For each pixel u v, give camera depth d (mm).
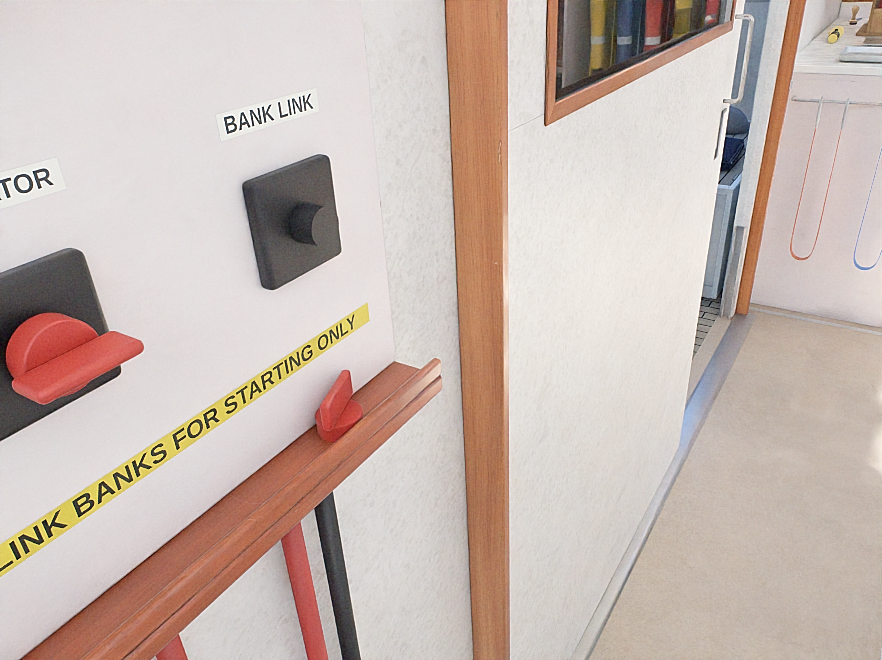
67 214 311
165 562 393
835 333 2467
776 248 2561
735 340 2451
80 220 316
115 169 325
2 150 282
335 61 433
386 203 597
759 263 2618
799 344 2414
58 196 305
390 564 750
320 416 486
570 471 1097
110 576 376
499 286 703
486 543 896
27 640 342
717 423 2050
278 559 581
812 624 1444
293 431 480
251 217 396
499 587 922
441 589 881
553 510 1066
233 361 417
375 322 534
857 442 1943
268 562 570
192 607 371
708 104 1329
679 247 1394
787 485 1807
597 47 916
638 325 1255
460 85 627
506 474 830
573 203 849
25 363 277
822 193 2398
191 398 396
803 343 2419
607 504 1364
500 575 910
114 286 338
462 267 718
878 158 2264
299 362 468
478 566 927
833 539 1641
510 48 631
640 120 998
